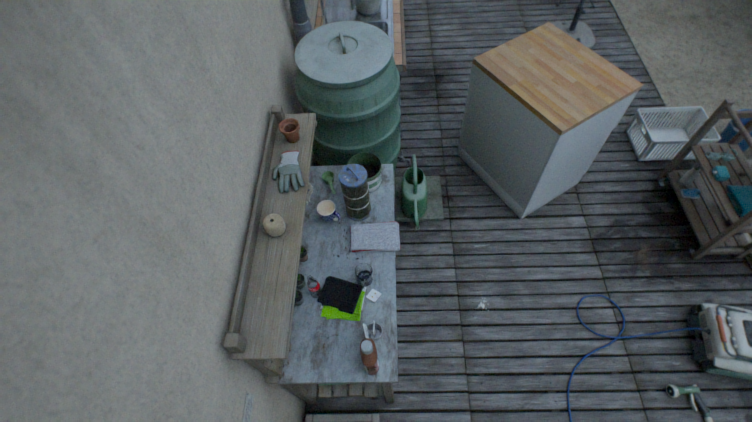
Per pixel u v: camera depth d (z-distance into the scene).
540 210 3.035
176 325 1.048
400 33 2.780
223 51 1.383
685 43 3.984
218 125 1.328
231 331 1.301
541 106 2.320
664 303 2.625
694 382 2.371
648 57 3.898
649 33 4.088
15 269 0.612
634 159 3.249
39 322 0.650
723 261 2.763
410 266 2.838
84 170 0.752
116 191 0.837
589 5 4.371
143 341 0.912
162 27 1.020
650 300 2.639
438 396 2.388
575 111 2.288
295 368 1.679
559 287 2.712
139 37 0.926
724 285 2.672
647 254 2.811
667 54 3.909
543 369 2.444
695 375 2.391
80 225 0.739
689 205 2.863
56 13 0.699
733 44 3.946
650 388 2.364
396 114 2.265
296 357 1.703
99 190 0.789
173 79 1.064
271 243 1.537
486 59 2.557
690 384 2.366
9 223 0.604
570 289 2.702
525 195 2.806
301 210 1.610
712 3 4.308
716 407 2.323
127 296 0.862
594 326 2.565
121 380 0.837
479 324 2.609
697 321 2.482
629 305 2.628
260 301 1.416
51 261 0.676
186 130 1.124
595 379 2.403
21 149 0.627
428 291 2.735
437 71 3.909
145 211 0.931
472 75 2.664
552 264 2.801
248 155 1.592
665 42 4.004
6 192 0.601
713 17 4.182
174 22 1.076
